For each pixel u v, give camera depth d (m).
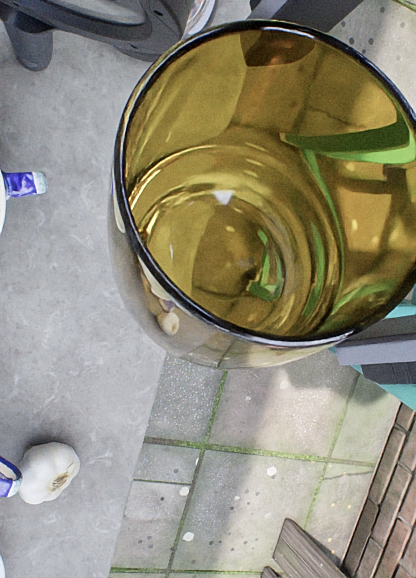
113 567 1.487
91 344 0.402
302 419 1.532
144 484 1.438
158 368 0.424
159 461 1.432
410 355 0.122
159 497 1.464
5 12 0.224
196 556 1.561
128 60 0.353
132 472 0.445
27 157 0.352
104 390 0.416
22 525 0.428
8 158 0.349
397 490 1.563
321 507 1.651
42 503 0.428
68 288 0.385
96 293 0.392
